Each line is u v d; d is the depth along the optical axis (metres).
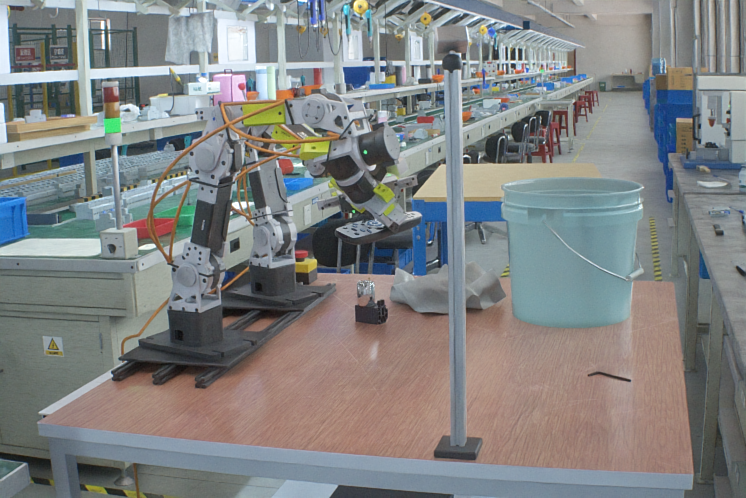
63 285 2.988
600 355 1.812
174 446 1.472
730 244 2.849
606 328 1.994
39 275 3.005
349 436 1.460
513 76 19.035
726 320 2.071
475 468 1.343
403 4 8.560
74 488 1.573
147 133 4.909
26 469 1.375
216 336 1.868
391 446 1.416
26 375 3.105
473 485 1.360
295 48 12.484
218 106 1.720
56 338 3.043
